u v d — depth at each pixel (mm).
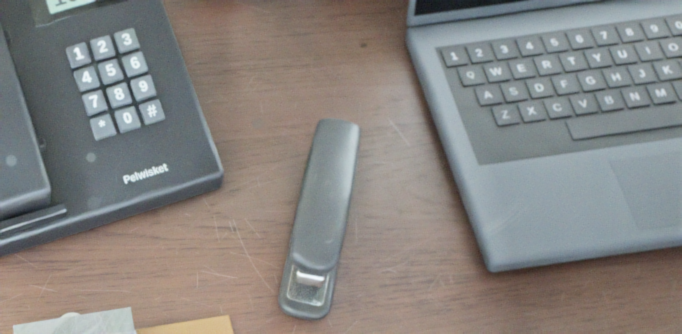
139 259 871
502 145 884
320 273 798
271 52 966
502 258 835
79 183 876
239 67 959
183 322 838
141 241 879
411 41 944
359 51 961
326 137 858
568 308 830
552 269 847
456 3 937
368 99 935
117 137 887
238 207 890
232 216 886
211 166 884
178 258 869
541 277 844
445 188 888
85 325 814
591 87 905
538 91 906
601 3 950
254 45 971
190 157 885
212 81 953
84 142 885
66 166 879
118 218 884
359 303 842
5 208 841
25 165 843
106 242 880
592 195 857
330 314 838
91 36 909
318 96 940
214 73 958
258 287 853
